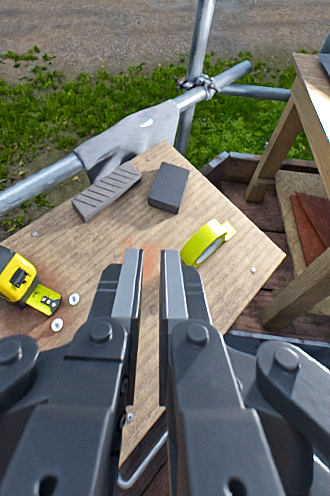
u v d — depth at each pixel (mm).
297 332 1057
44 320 484
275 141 1132
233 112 5410
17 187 660
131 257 103
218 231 524
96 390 56
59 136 4725
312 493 57
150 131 860
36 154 4461
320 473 60
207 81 953
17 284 455
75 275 536
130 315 76
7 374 58
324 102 788
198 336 67
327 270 706
